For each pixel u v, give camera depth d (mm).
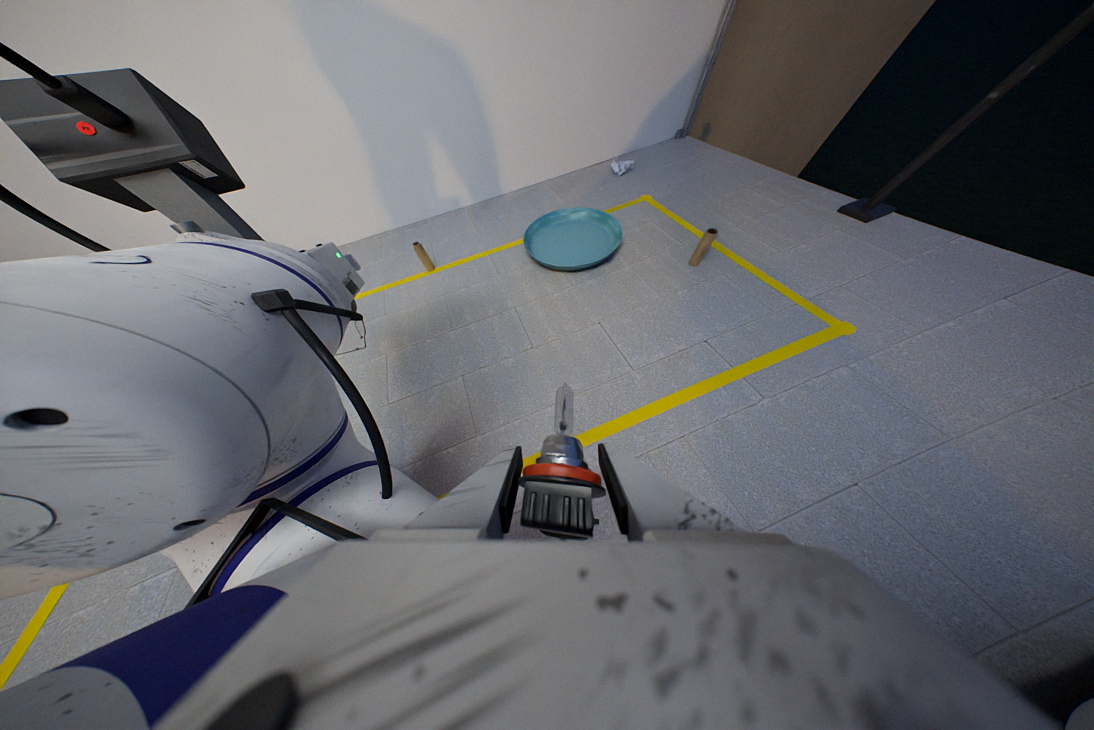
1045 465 269
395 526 129
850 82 1038
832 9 816
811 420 313
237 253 140
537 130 652
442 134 590
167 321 84
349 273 275
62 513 71
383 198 647
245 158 514
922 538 248
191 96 442
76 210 501
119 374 67
